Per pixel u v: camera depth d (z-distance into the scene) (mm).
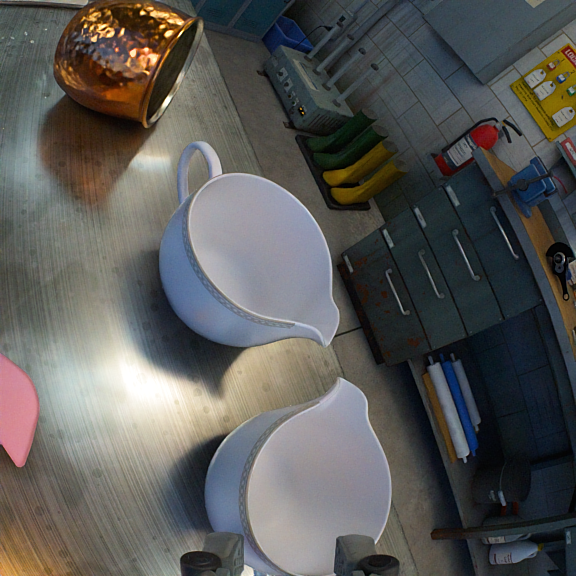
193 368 210
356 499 186
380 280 1495
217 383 215
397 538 235
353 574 79
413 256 1366
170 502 165
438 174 1724
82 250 195
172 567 145
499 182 1028
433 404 1419
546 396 1504
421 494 1449
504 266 1094
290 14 2501
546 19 1051
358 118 1903
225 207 231
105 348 182
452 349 1702
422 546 1312
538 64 1280
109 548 132
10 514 109
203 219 229
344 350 1543
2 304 153
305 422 199
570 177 1316
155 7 179
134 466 163
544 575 1318
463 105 1680
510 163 1552
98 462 153
